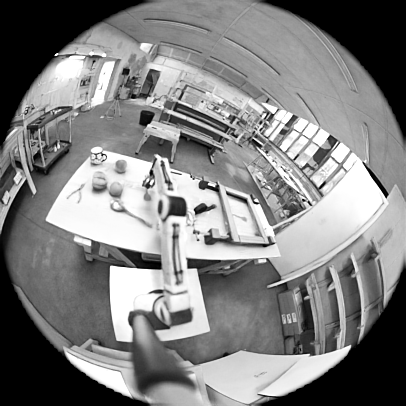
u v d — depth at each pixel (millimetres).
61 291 394
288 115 6333
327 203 1099
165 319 221
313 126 4637
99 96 3518
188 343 658
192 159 2737
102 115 2370
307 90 1674
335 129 2106
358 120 808
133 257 1018
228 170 3253
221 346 707
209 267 1004
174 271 255
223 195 868
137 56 2735
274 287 1484
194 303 523
